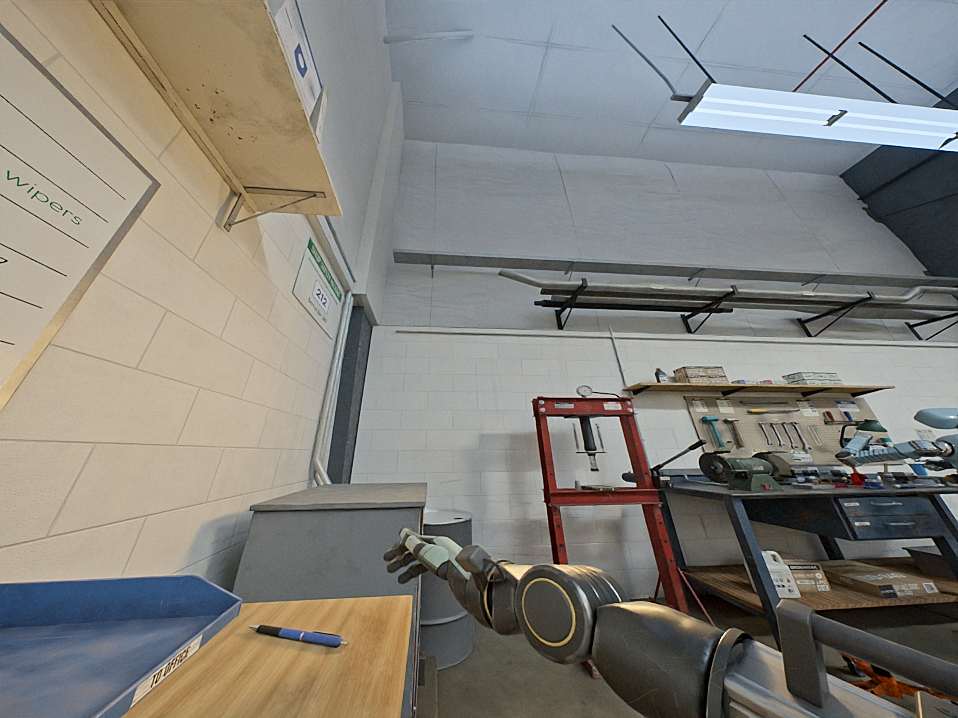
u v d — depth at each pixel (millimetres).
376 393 2517
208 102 752
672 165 4828
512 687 1266
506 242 3680
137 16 604
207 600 418
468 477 2280
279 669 311
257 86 721
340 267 1943
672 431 2598
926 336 3601
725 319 3435
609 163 4678
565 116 4253
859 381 3023
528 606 240
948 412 1706
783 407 2784
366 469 2242
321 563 887
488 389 2624
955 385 3110
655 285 2781
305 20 1396
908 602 1597
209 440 909
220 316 937
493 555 2065
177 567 808
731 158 4842
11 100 452
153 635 366
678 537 2220
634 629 195
